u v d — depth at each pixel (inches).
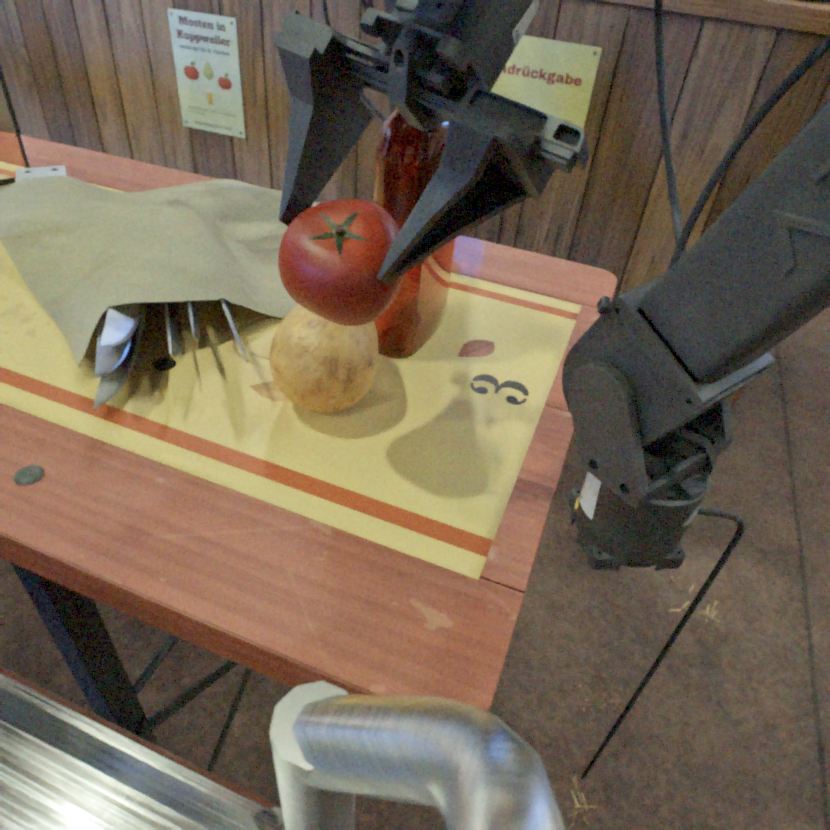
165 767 10.20
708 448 12.66
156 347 19.00
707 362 10.33
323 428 16.80
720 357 10.12
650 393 11.22
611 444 11.88
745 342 9.72
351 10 58.82
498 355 20.08
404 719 5.67
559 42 54.08
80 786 10.23
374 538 14.13
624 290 64.96
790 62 49.07
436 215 11.01
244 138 70.76
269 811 9.84
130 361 17.68
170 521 14.06
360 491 15.18
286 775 6.38
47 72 75.17
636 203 59.59
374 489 15.26
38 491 14.41
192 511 14.33
